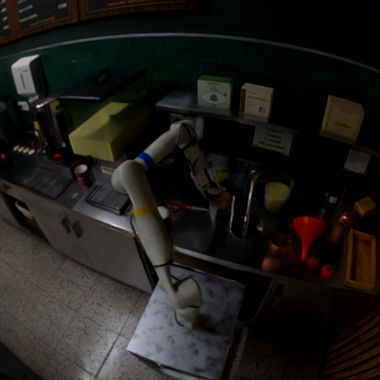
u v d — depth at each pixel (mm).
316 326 1308
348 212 1235
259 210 1330
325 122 1001
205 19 1035
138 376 1419
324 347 1492
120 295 1896
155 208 810
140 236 801
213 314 1048
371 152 947
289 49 1000
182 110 1174
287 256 1123
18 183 1518
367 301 987
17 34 1337
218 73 1205
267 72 1113
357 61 900
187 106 1182
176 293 789
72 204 1375
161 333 982
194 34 1100
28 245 2201
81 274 2016
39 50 1428
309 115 1136
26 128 2024
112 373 1418
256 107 1084
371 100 981
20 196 1597
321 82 1040
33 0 1114
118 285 1961
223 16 999
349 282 951
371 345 886
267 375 1408
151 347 933
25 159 1722
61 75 1525
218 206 1221
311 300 1122
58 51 1394
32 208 1630
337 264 1068
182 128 964
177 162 1626
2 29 1330
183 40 1140
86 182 1489
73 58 1402
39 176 1527
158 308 1070
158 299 1102
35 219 1751
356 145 962
